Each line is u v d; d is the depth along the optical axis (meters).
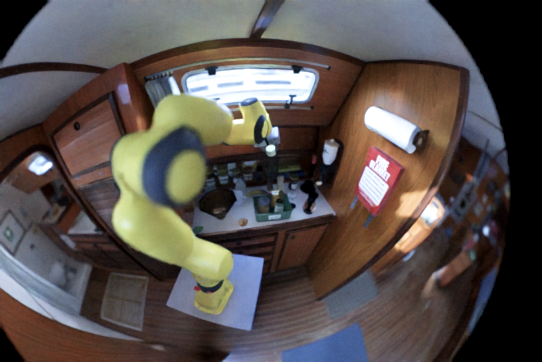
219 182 1.308
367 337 0.693
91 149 0.465
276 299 1.278
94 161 0.505
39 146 0.293
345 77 0.483
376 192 0.513
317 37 0.289
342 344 0.744
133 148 0.174
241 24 0.256
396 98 0.306
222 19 0.222
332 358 0.661
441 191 1.243
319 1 0.107
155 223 0.225
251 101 0.464
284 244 1.041
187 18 0.190
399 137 0.297
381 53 0.225
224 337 1.012
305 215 0.963
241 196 1.046
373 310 0.896
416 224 0.727
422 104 0.197
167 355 0.545
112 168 0.219
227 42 0.360
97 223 0.759
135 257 1.100
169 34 0.246
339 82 0.520
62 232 0.951
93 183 0.568
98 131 0.427
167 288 1.412
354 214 0.739
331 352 0.717
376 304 0.933
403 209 0.390
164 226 0.243
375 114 0.377
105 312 1.035
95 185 0.579
